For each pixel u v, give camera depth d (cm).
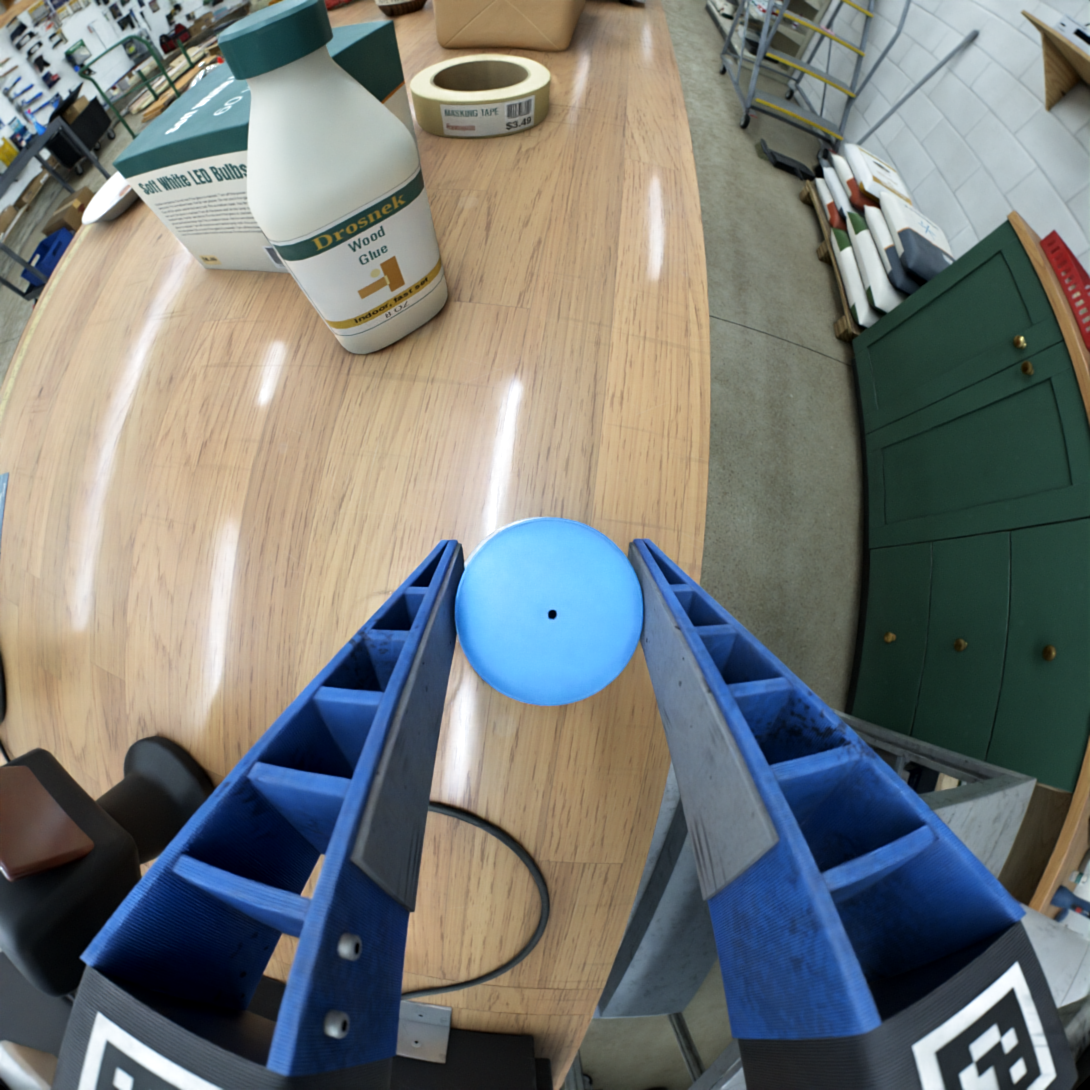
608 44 25.6
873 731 68.6
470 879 16.7
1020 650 48.5
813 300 127.6
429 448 19.0
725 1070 23.1
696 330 20.6
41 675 15.7
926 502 84.6
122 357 18.7
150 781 13.6
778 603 113.0
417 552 18.5
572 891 16.9
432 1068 11.0
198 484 18.2
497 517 18.8
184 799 14.3
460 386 19.5
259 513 18.2
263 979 13.9
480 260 20.4
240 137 9.2
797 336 124.6
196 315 19.3
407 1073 10.2
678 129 23.3
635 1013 71.5
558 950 16.3
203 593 17.6
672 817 90.1
